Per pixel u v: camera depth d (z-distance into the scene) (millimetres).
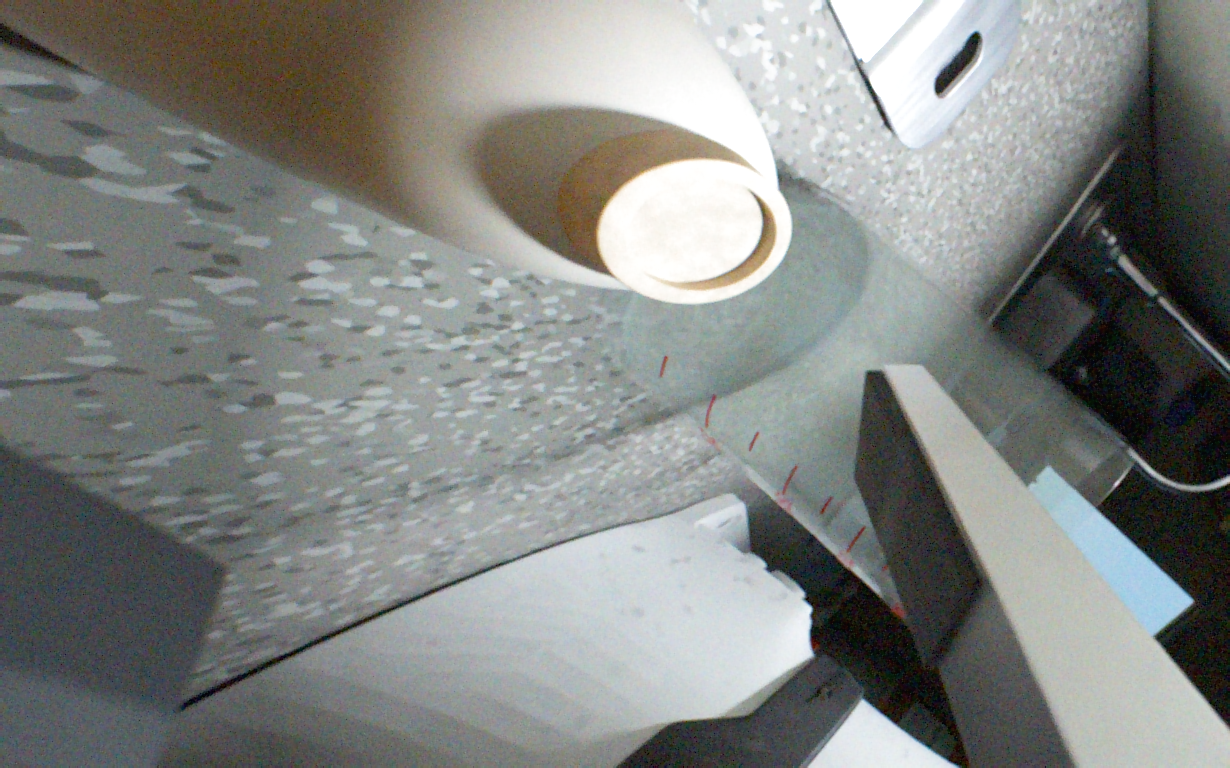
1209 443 1713
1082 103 272
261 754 179
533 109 75
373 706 185
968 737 54
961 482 50
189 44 70
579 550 219
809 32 136
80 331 105
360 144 74
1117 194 421
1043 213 334
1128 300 1082
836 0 134
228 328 112
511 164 77
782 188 159
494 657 196
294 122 73
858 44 145
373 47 70
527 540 203
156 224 99
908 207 212
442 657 191
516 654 199
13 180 92
